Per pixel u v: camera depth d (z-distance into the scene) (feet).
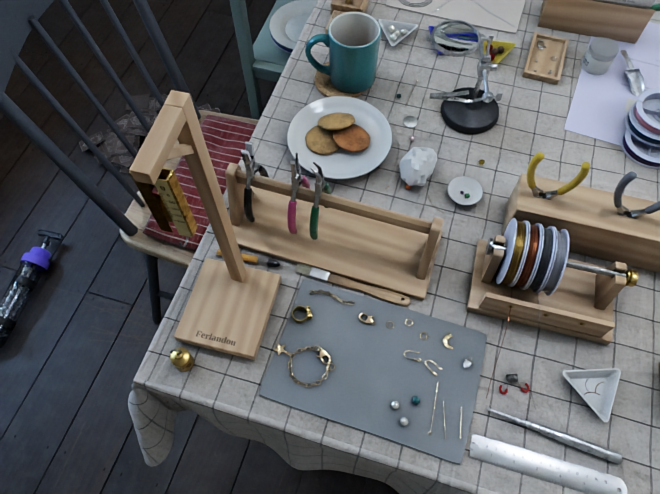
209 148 3.870
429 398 2.130
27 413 4.549
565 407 2.118
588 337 2.216
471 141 2.757
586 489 1.975
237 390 2.161
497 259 2.189
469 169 2.673
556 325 2.222
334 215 2.512
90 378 4.684
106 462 4.357
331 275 2.375
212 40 6.695
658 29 3.125
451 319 2.296
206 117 4.018
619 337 2.253
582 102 2.869
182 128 1.471
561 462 2.018
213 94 6.262
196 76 6.404
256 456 4.366
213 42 6.678
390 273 2.365
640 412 2.108
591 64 2.920
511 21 3.169
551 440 2.060
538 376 2.177
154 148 1.331
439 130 2.793
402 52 3.069
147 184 1.378
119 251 5.280
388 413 2.104
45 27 6.825
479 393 2.146
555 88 2.924
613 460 1.997
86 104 6.202
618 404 2.123
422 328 2.269
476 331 2.260
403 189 2.619
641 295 2.342
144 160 1.313
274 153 2.733
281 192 2.267
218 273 2.344
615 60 3.013
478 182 2.634
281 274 2.405
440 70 2.999
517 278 2.122
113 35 6.746
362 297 2.339
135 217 3.705
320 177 2.090
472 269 2.409
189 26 6.818
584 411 2.111
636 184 2.619
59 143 5.932
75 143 5.930
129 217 3.705
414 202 2.582
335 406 2.119
